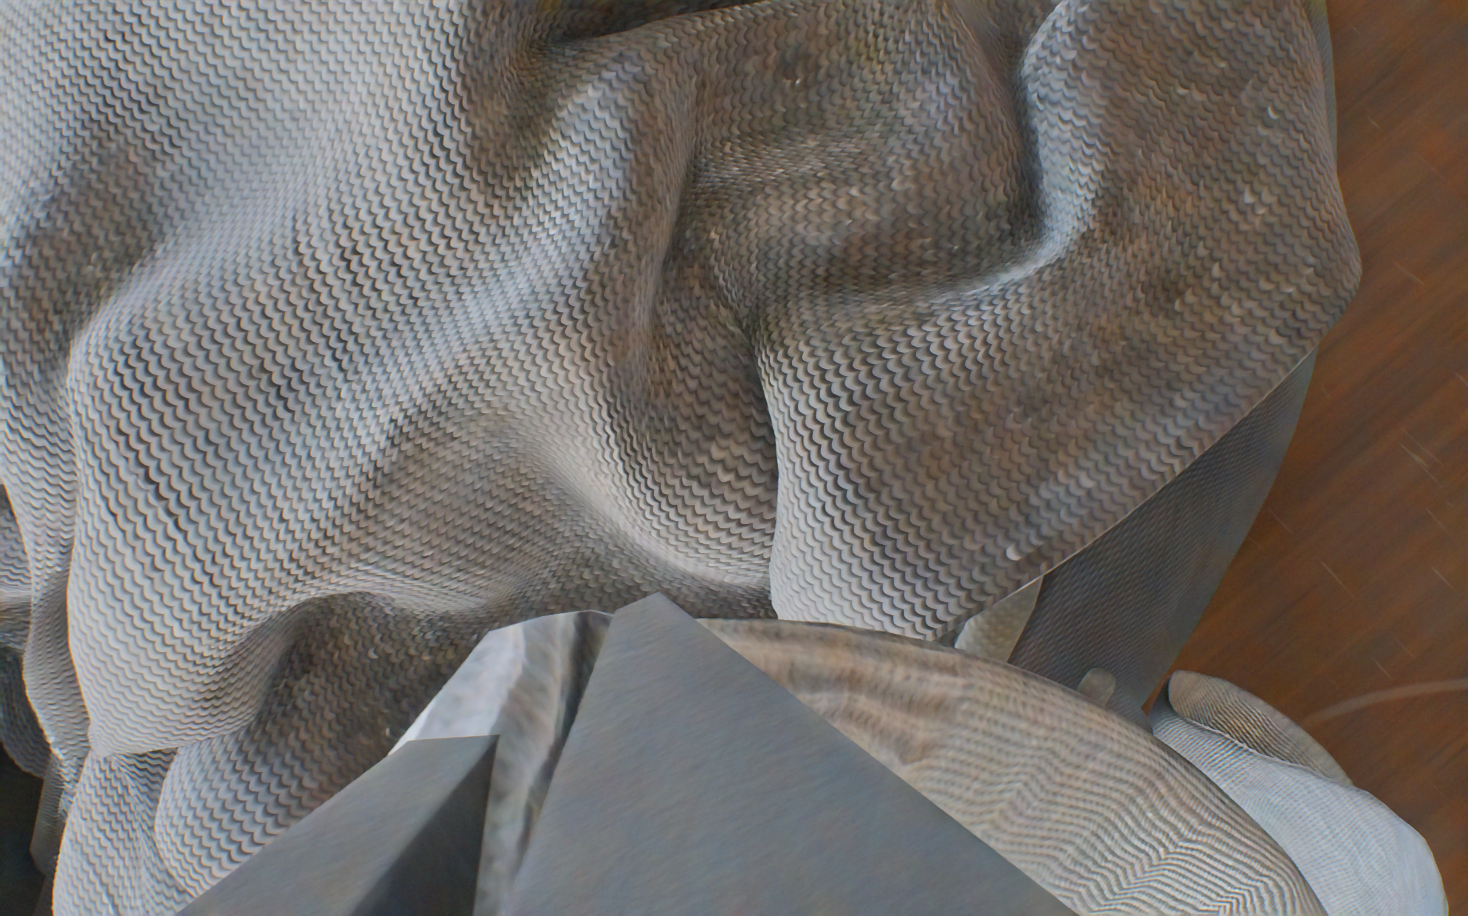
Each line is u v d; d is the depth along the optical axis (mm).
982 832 108
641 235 257
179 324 262
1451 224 386
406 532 264
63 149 280
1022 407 273
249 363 263
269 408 263
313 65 274
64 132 281
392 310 264
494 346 251
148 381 262
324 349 264
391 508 259
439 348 256
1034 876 121
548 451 271
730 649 58
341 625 299
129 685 266
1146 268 278
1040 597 274
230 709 275
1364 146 395
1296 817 333
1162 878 140
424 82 261
